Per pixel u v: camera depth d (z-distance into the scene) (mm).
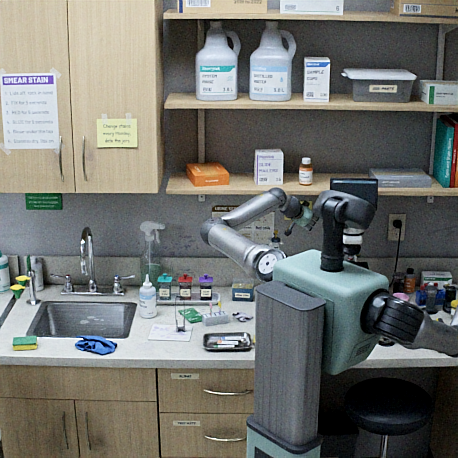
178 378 2783
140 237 3272
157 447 2880
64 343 2824
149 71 2723
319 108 2850
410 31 3005
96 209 3231
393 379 3077
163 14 2739
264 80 2863
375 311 2118
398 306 2081
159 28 2840
